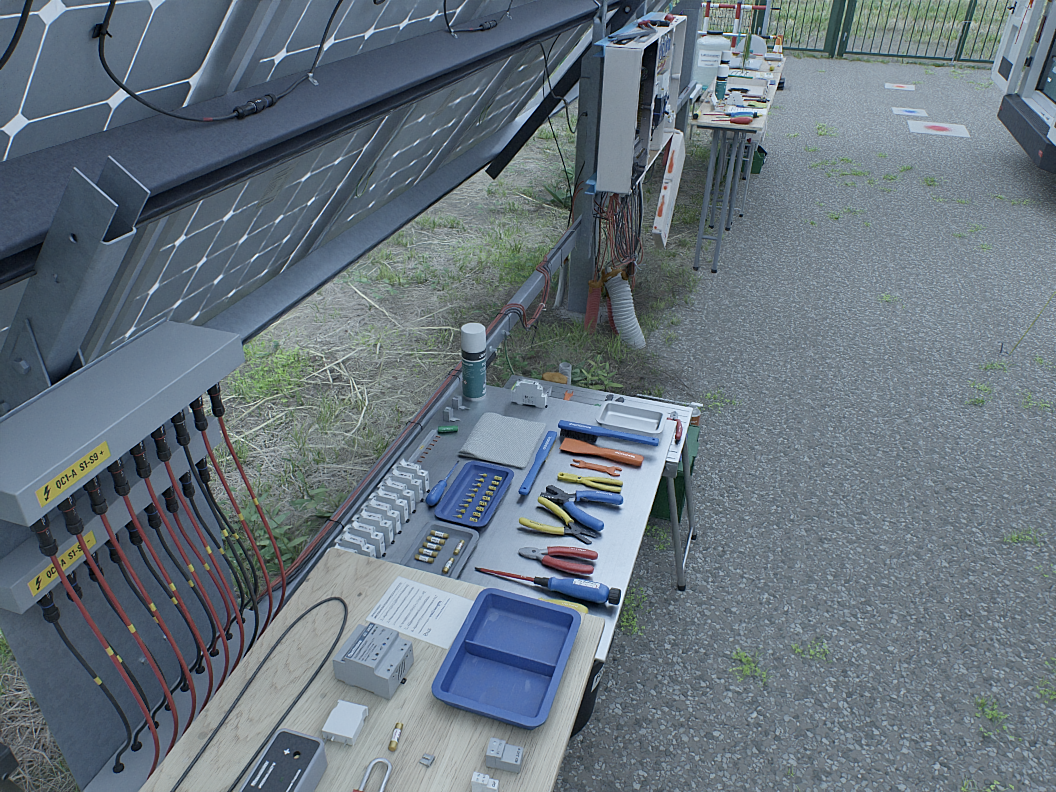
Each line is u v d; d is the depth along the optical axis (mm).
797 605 2419
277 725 1079
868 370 3669
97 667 1138
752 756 1985
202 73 1157
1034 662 2251
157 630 1250
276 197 1916
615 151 3031
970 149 7159
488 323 3951
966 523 2760
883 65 11001
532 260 4569
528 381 2037
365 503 1640
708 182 4414
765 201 5767
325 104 1329
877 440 3183
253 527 2586
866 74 10368
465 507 1707
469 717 1100
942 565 2580
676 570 2537
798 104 8679
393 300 4176
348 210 2704
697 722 2064
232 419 3177
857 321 4106
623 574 1549
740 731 2044
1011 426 3289
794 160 6729
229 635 1394
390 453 1949
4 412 1015
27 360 960
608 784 1914
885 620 2374
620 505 1727
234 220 1790
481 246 4807
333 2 1341
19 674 2112
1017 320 4152
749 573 2532
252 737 1067
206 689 1306
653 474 1824
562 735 1079
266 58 1295
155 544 1208
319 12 1326
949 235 5231
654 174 6184
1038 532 2727
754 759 1978
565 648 1162
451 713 1105
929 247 5036
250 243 2036
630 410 2019
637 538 1638
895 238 5164
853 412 3358
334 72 1406
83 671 1113
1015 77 6689
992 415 3359
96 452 897
